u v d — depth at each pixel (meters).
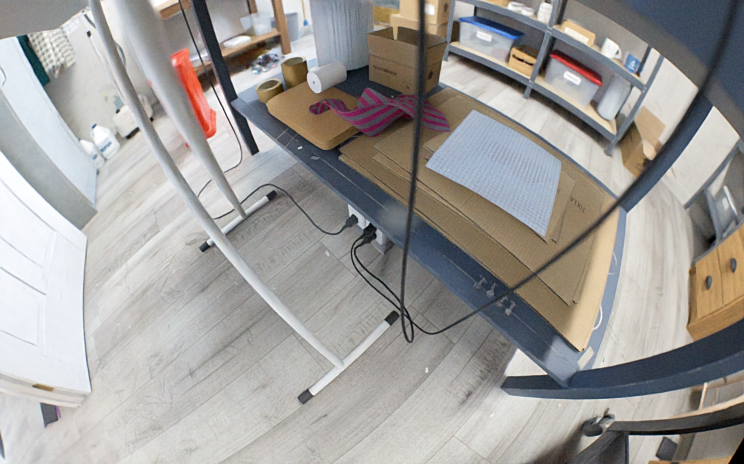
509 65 1.299
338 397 0.555
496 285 0.408
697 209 0.643
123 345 0.594
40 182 0.580
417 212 0.504
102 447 0.320
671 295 0.507
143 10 0.068
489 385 0.534
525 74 1.251
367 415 0.523
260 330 0.664
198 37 1.613
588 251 0.394
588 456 0.217
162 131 1.344
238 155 1.102
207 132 1.184
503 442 0.425
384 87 0.813
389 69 0.749
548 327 0.352
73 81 0.933
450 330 0.640
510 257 0.426
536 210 0.440
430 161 0.534
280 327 0.669
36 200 0.506
